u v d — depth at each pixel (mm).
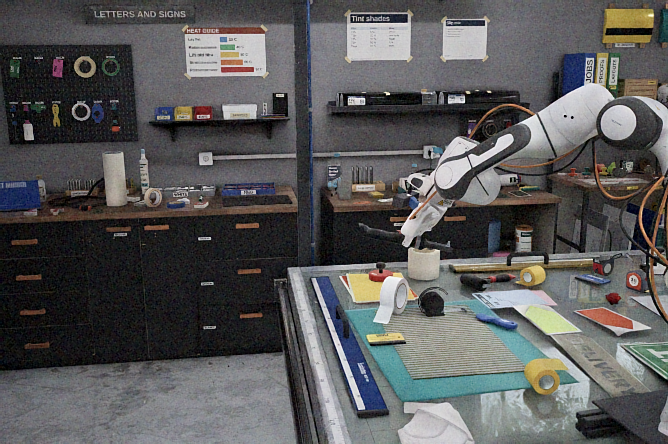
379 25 4290
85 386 3577
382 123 4436
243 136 4331
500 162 1478
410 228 1655
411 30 4325
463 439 1363
